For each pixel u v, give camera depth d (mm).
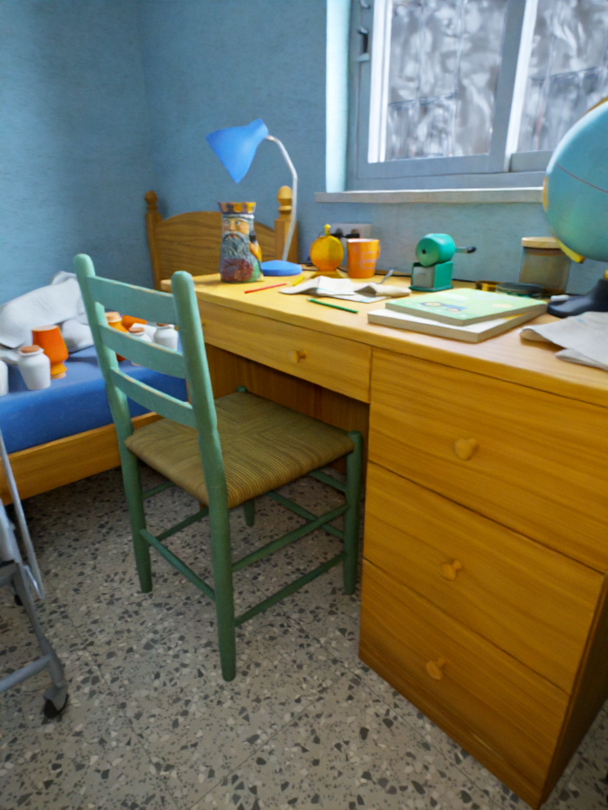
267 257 1729
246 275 1211
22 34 1839
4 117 1872
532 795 807
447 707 905
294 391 1683
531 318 847
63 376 1439
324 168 1519
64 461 1362
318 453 1025
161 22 1947
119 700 1002
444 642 865
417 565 865
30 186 1990
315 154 1531
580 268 1059
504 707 801
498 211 1157
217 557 915
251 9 1572
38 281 2106
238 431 1131
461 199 1191
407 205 1335
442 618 853
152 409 910
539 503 659
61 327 1613
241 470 958
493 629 775
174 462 994
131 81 2125
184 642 1130
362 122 1487
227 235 1192
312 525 1077
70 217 2117
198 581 1033
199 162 2005
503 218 1153
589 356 620
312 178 1567
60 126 1999
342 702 993
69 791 850
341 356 868
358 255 1258
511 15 1117
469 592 792
